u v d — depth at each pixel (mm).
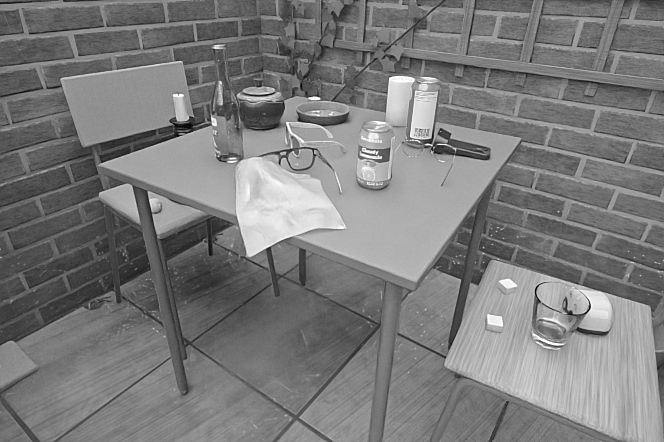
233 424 1184
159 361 1367
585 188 1360
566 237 1455
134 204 1282
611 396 750
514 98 1380
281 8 1721
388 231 688
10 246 1328
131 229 1654
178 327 1323
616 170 1292
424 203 774
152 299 1621
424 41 1476
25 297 1409
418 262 616
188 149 977
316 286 1708
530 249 1548
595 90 1231
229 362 1370
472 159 962
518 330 884
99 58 1368
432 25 1440
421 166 921
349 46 1624
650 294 1372
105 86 1298
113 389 1273
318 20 1669
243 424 1185
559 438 1169
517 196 1498
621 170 1285
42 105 1277
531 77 1327
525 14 1273
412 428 1186
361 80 1678
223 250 1910
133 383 1295
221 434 1158
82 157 1421
